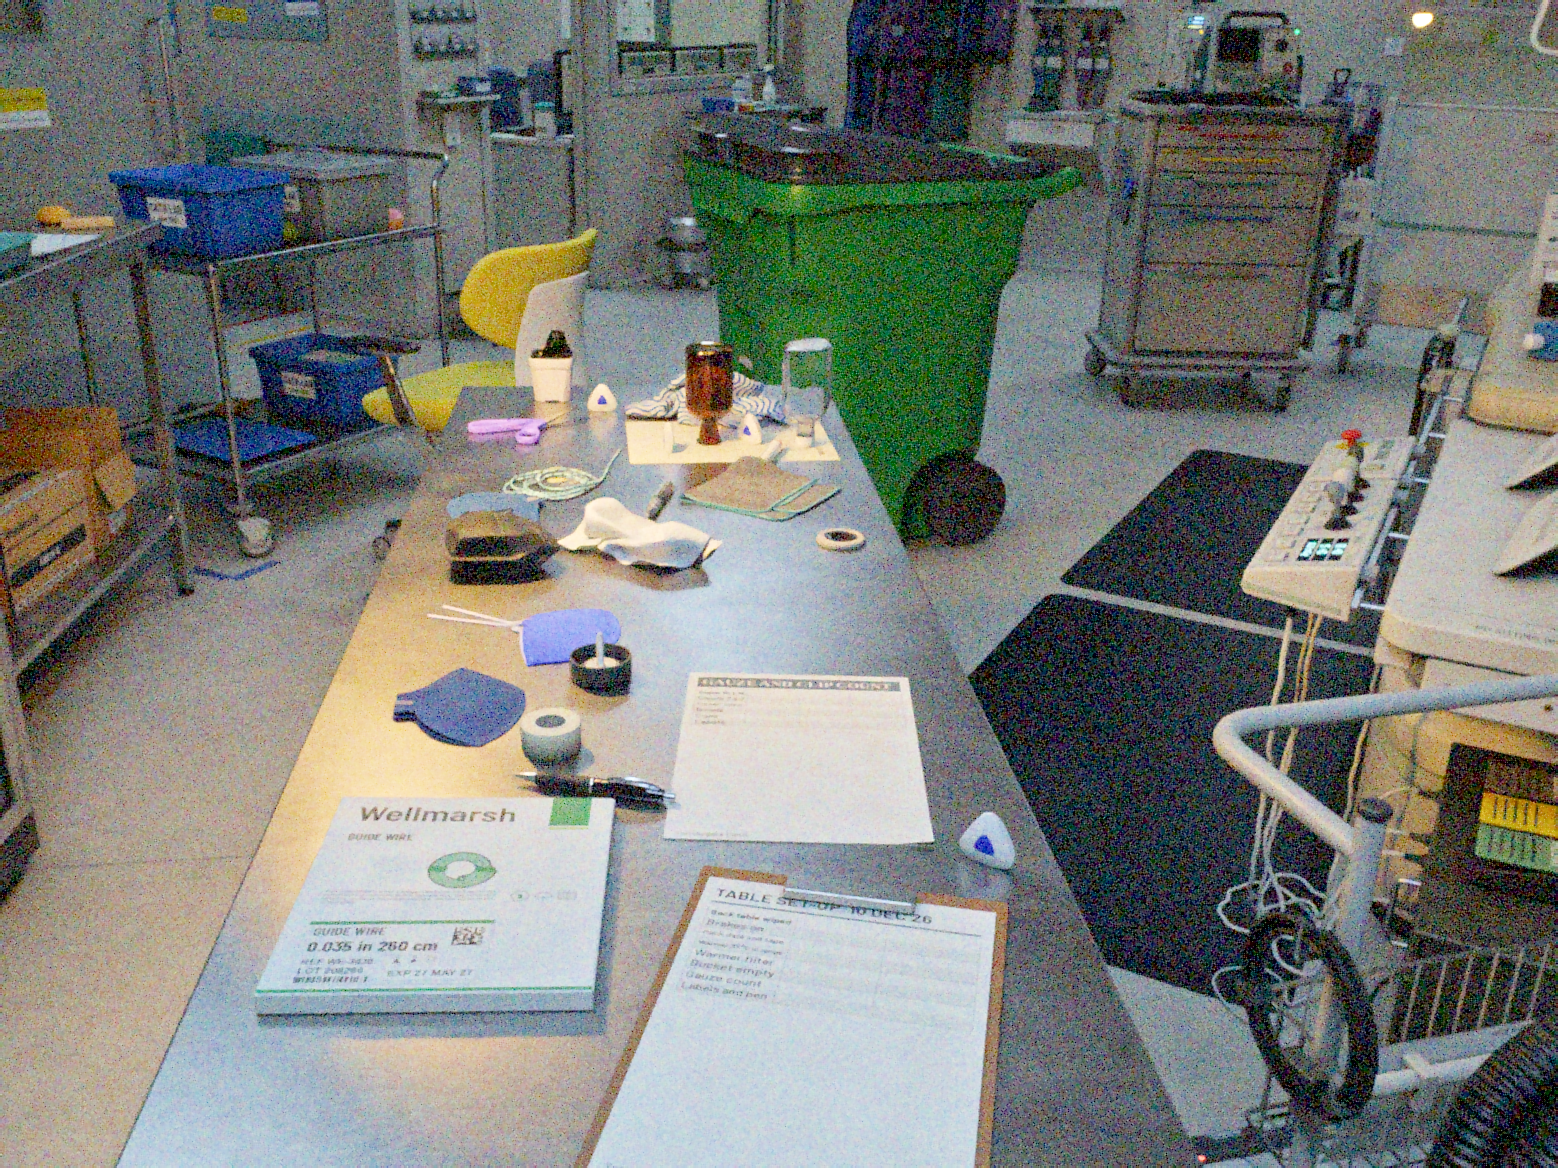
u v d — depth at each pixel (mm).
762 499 1860
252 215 3883
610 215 7690
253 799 2819
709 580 1619
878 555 1702
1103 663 3451
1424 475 3534
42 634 2976
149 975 2312
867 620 1523
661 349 6472
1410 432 3274
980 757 1252
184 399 5350
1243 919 2493
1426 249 6243
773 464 1963
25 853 2514
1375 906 2522
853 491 1922
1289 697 3300
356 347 3400
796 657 1434
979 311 3895
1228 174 5378
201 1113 838
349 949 957
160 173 4019
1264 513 4499
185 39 6960
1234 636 3614
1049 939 1010
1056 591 3899
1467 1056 1226
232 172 4036
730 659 1427
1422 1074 1181
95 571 3300
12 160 4578
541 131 7735
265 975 931
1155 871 2626
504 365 3872
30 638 2956
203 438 4191
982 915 1028
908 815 1158
